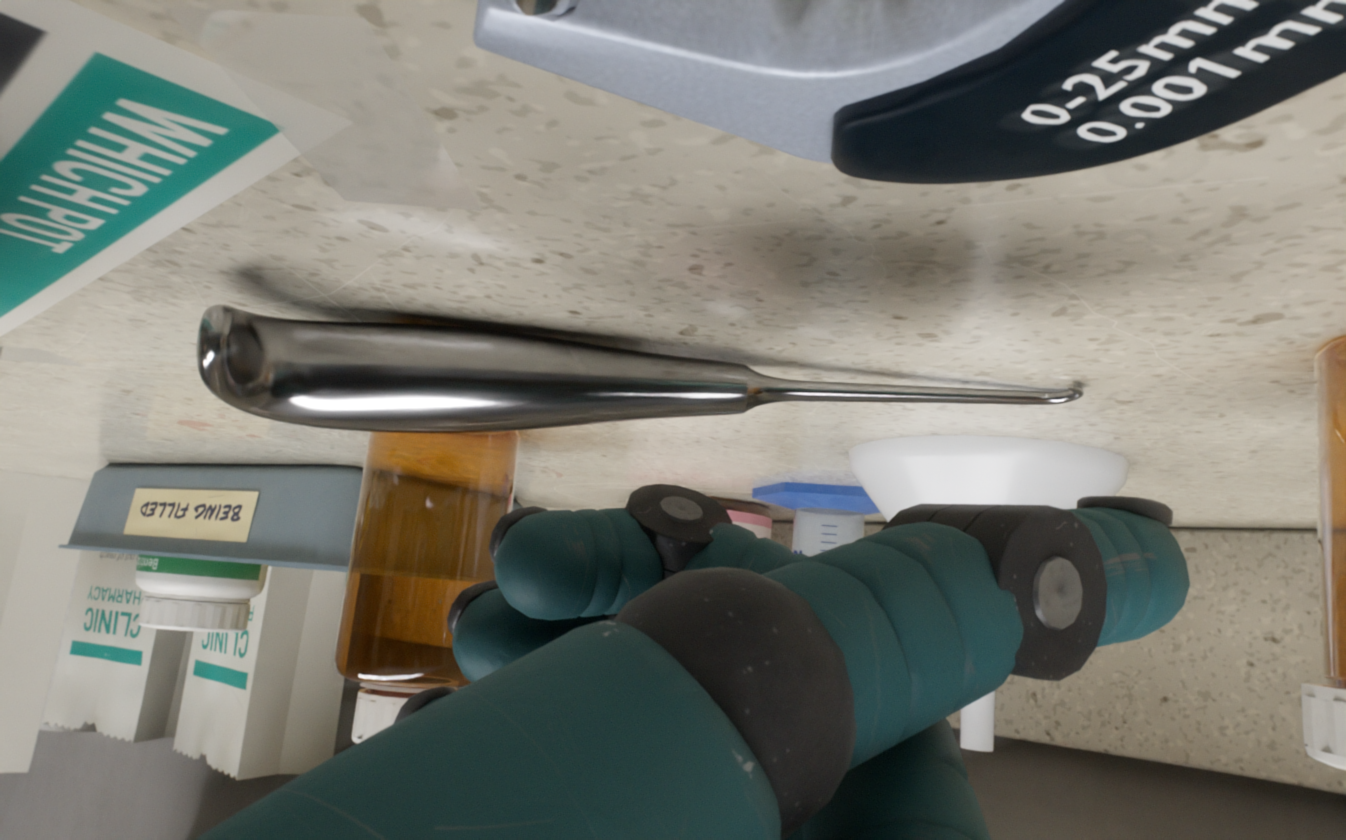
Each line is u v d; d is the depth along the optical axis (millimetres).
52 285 192
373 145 116
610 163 118
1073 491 269
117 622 838
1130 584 102
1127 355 179
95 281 188
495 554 122
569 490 499
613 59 68
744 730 70
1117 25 57
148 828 1048
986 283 148
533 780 61
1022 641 90
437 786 60
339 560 450
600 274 158
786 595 79
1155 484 320
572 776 61
